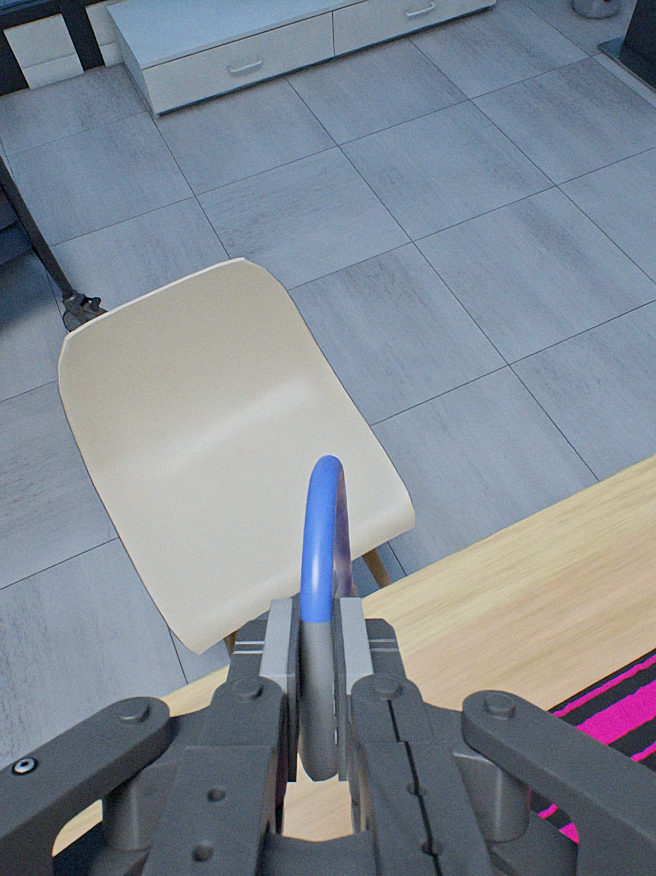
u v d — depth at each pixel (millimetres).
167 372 1057
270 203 2370
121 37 2618
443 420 1871
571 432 1831
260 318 1073
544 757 95
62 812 88
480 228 2254
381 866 70
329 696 145
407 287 2134
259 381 1132
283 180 2431
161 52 2481
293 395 1139
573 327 2018
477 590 635
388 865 70
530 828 107
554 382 1919
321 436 1108
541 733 100
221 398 1119
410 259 2196
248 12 2595
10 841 81
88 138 2616
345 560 283
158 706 108
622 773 91
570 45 2778
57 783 90
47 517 1777
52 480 1835
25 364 2049
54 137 2630
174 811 78
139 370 1029
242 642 139
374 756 87
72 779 90
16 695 1546
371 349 2013
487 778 102
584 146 2444
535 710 106
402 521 1021
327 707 145
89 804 91
